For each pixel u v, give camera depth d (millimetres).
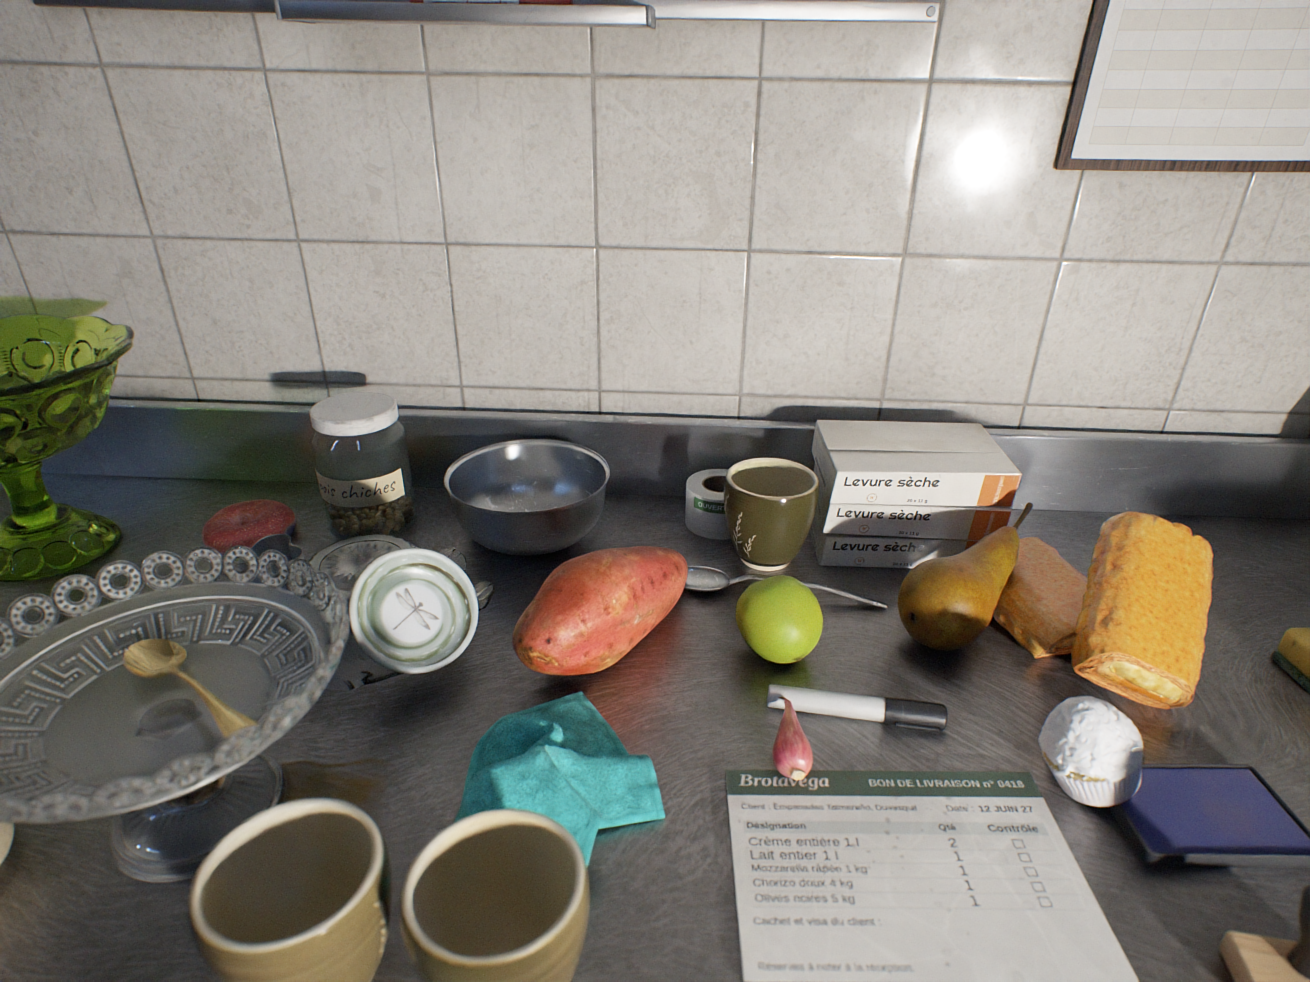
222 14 732
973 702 626
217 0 716
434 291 844
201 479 938
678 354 862
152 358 898
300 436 901
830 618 719
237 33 738
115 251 842
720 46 721
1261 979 420
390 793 542
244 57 747
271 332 875
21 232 839
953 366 852
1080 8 693
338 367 891
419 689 632
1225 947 443
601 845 509
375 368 889
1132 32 692
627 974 437
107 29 743
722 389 879
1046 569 706
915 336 839
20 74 766
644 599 639
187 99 767
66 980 432
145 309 871
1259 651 685
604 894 479
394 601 626
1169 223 772
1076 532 856
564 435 883
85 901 472
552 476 878
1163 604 607
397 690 631
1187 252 784
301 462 917
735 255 809
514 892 443
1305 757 581
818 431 821
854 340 844
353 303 855
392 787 547
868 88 731
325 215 812
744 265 813
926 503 750
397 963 441
